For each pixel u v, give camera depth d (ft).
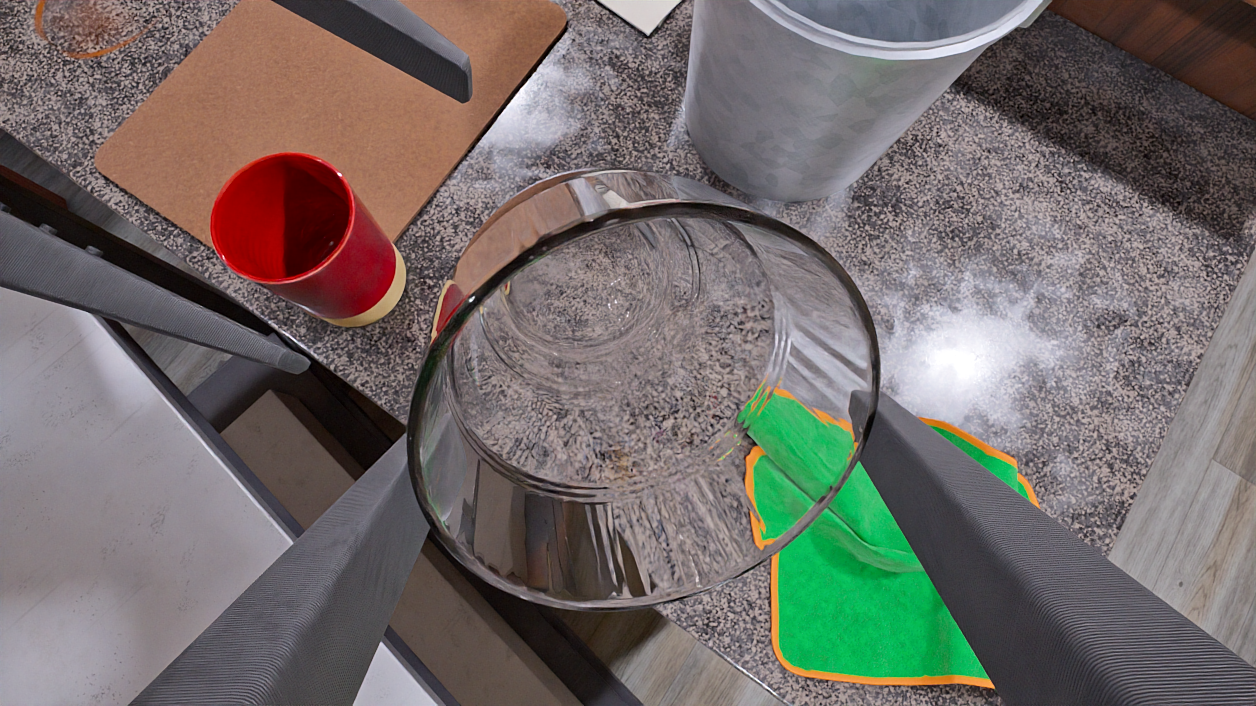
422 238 1.574
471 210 1.594
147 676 1.698
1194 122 1.682
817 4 1.642
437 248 1.568
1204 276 1.578
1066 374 1.513
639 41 1.719
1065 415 1.489
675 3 1.732
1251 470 4.448
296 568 0.284
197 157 1.603
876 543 1.339
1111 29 1.716
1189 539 4.330
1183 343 1.535
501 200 1.601
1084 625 0.218
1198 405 4.554
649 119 1.662
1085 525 1.430
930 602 1.370
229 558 1.772
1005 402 1.495
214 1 1.732
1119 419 1.489
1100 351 1.528
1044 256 1.585
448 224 1.584
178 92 1.647
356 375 1.489
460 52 0.462
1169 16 1.610
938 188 1.626
